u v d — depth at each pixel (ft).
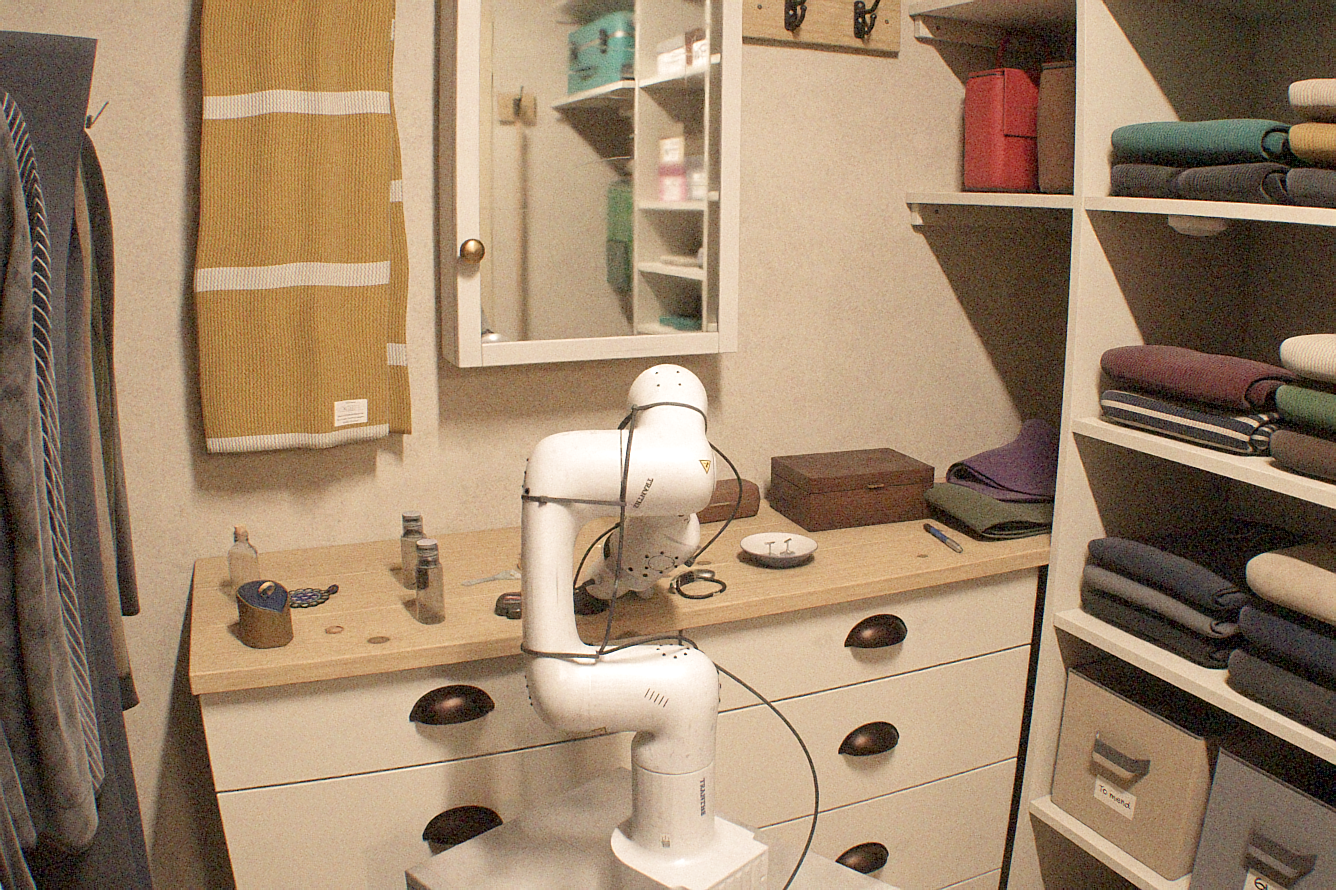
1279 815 3.981
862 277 6.013
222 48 4.155
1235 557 4.769
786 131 5.646
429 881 3.430
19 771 2.458
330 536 5.037
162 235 4.445
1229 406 4.232
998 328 6.492
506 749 4.202
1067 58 5.338
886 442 6.294
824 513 5.390
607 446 3.152
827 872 3.554
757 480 5.975
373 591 4.449
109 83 4.202
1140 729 4.749
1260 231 5.246
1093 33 4.614
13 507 2.289
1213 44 4.962
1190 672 4.422
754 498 5.601
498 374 5.247
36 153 2.749
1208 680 4.332
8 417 2.239
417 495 5.186
